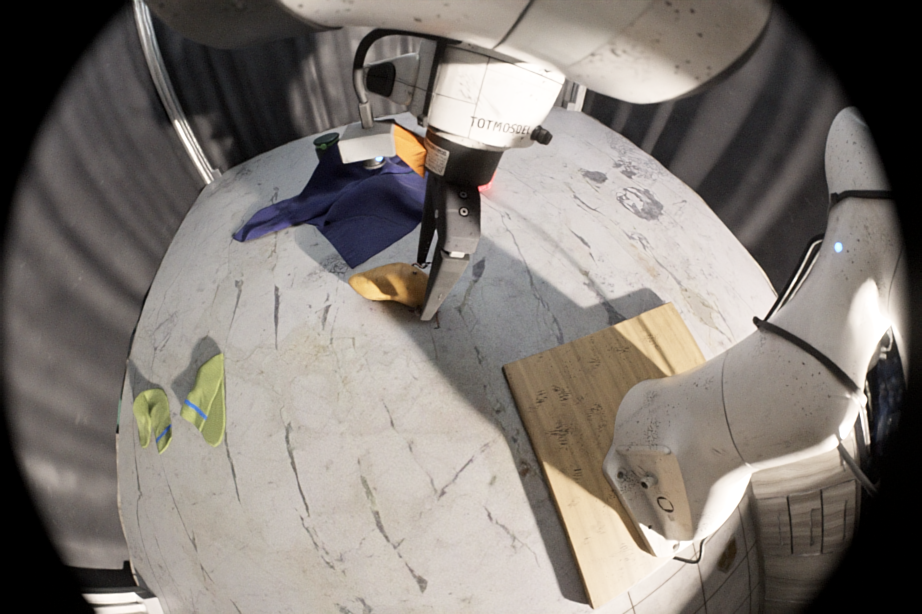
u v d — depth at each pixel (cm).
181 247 45.4
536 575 18.1
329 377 29.4
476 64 8.5
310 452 24.8
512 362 29.0
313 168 56.7
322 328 32.7
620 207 46.7
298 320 33.4
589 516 20.1
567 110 84.7
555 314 33.4
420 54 9.5
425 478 23.9
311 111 65.1
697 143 46.2
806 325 5.8
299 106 62.3
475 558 19.5
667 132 55.0
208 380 27.2
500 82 9.2
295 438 25.5
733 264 40.1
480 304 34.3
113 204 24.0
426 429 26.5
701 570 49.9
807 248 7.5
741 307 33.9
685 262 39.2
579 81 5.4
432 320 33.1
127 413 23.5
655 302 34.3
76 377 13.7
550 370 28.3
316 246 40.7
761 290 36.5
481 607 16.5
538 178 50.7
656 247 40.8
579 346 29.7
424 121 11.6
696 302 34.4
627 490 20.2
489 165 15.3
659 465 17.0
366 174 48.7
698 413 14.3
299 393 28.2
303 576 17.2
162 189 42.3
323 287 36.2
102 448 15.7
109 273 25.5
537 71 8.7
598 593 15.2
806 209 20.4
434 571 18.8
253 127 60.2
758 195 33.7
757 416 8.7
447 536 20.8
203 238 45.8
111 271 26.3
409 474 24.1
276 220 44.6
